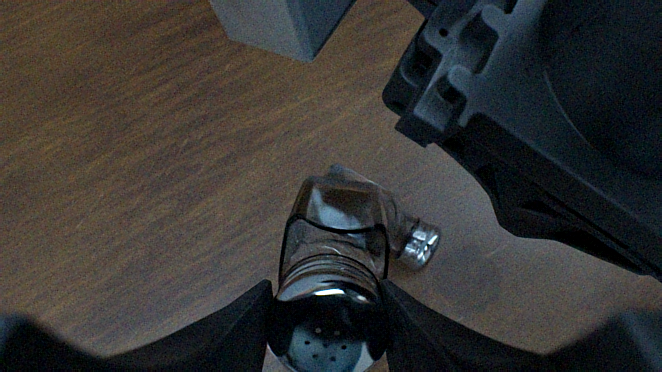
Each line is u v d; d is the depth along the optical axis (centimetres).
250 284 30.8
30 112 36.6
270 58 38.8
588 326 29.6
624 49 7.0
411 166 34.5
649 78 6.8
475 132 8.8
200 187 33.8
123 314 30.0
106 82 37.8
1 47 39.4
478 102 8.1
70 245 31.9
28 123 36.1
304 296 11.2
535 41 8.9
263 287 12.6
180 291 30.6
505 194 15.8
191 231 32.4
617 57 7.2
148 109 36.7
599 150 8.5
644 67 6.8
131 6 41.3
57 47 39.4
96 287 30.7
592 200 8.7
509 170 10.8
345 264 12.7
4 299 30.3
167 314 30.0
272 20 7.7
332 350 11.5
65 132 35.8
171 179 34.1
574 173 8.3
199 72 38.2
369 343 11.5
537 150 8.2
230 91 37.4
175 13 40.9
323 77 37.9
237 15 8.2
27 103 36.9
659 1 6.3
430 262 31.4
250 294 11.5
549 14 8.9
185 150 35.1
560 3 8.6
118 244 32.0
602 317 29.8
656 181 8.8
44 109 36.7
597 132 8.2
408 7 41.2
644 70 6.8
